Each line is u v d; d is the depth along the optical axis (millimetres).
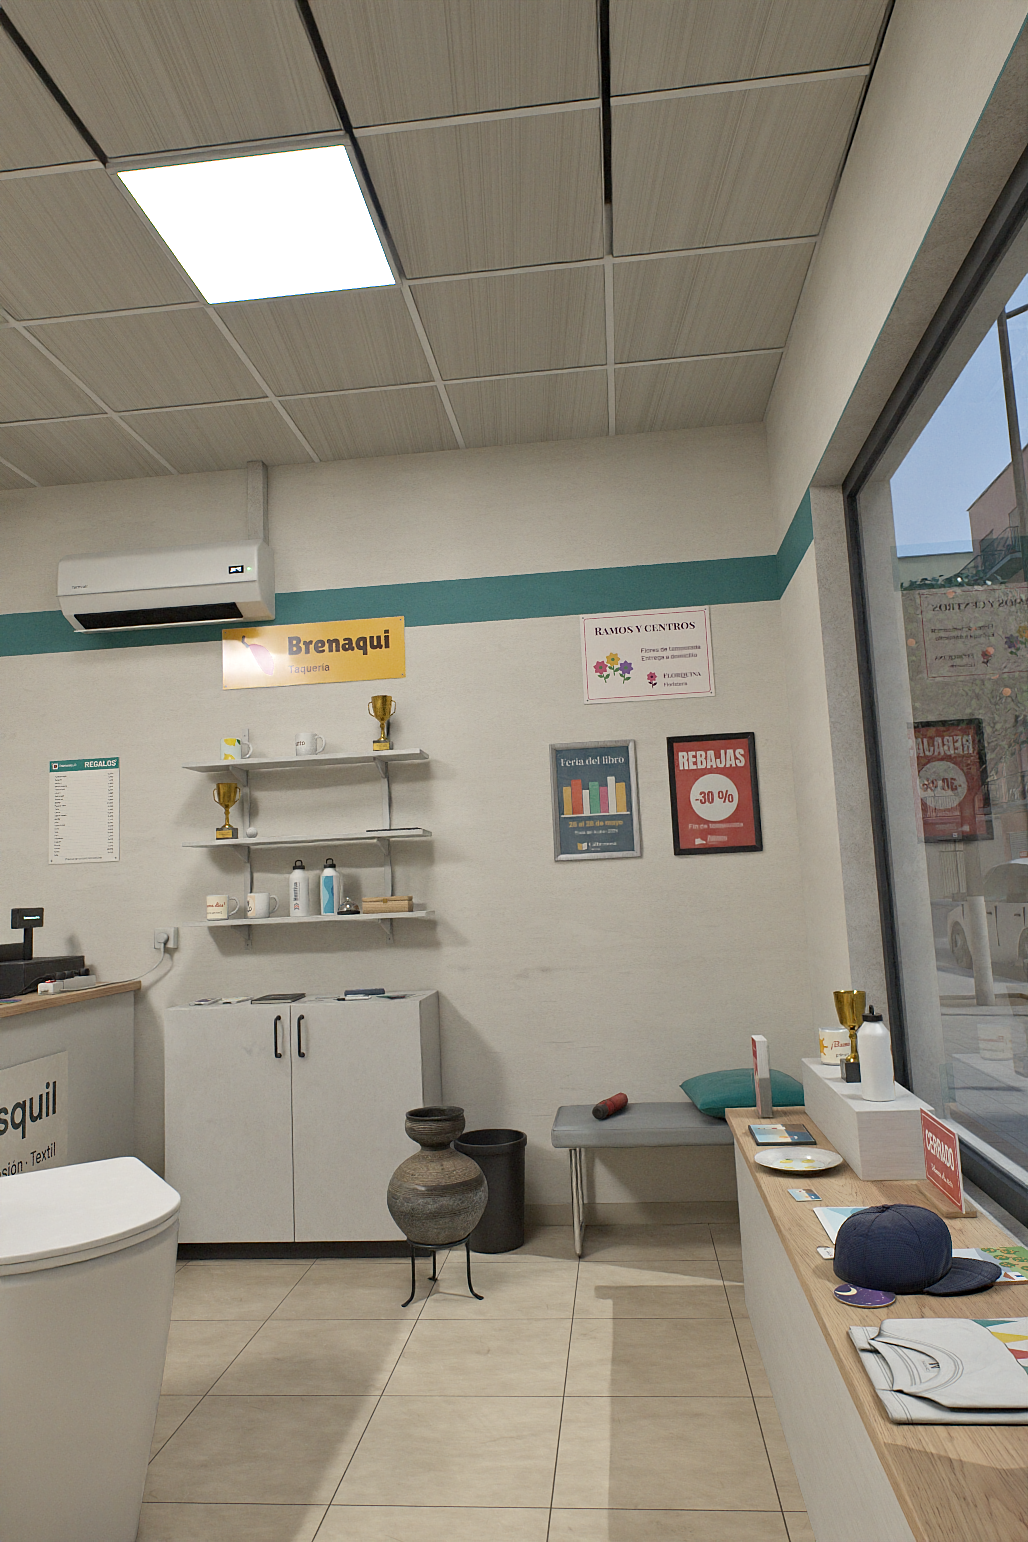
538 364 3493
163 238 2723
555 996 3835
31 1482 1791
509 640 4013
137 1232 1906
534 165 2534
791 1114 2913
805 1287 1705
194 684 4130
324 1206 3471
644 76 2271
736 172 2592
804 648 3483
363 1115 3493
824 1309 1586
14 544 4287
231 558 3956
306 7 2054
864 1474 1410
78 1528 1844
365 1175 3468
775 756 3852
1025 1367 1344
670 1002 3788
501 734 3973
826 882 3341
